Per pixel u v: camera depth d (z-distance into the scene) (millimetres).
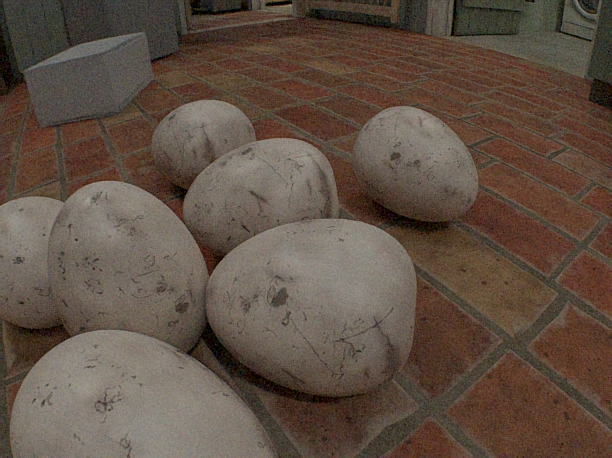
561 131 795
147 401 167
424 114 448
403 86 1029
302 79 1097
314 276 238
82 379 167
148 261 254
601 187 581
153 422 161
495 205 534
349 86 1023
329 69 1191
